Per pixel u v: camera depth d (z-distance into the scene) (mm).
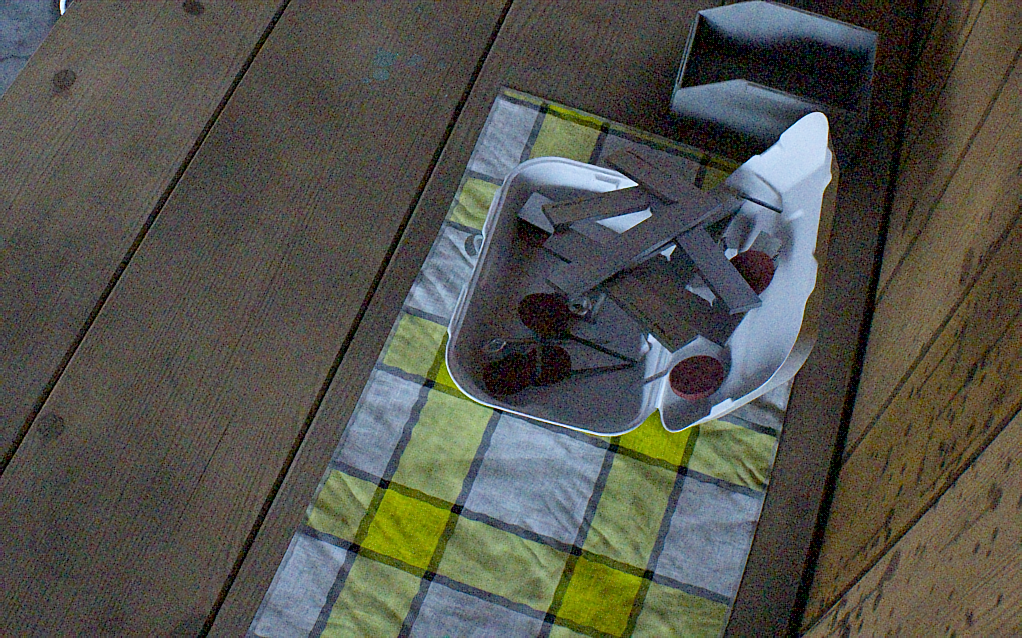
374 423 924
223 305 985
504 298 987
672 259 950
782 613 829
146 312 980
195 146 1082
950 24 1024
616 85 1127
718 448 910
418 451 910
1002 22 823
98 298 987
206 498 885
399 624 828
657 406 880
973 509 552
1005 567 478
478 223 1034
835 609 746
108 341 963
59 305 982
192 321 976
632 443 914
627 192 955
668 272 944
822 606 782
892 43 1165
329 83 1124
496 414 929
